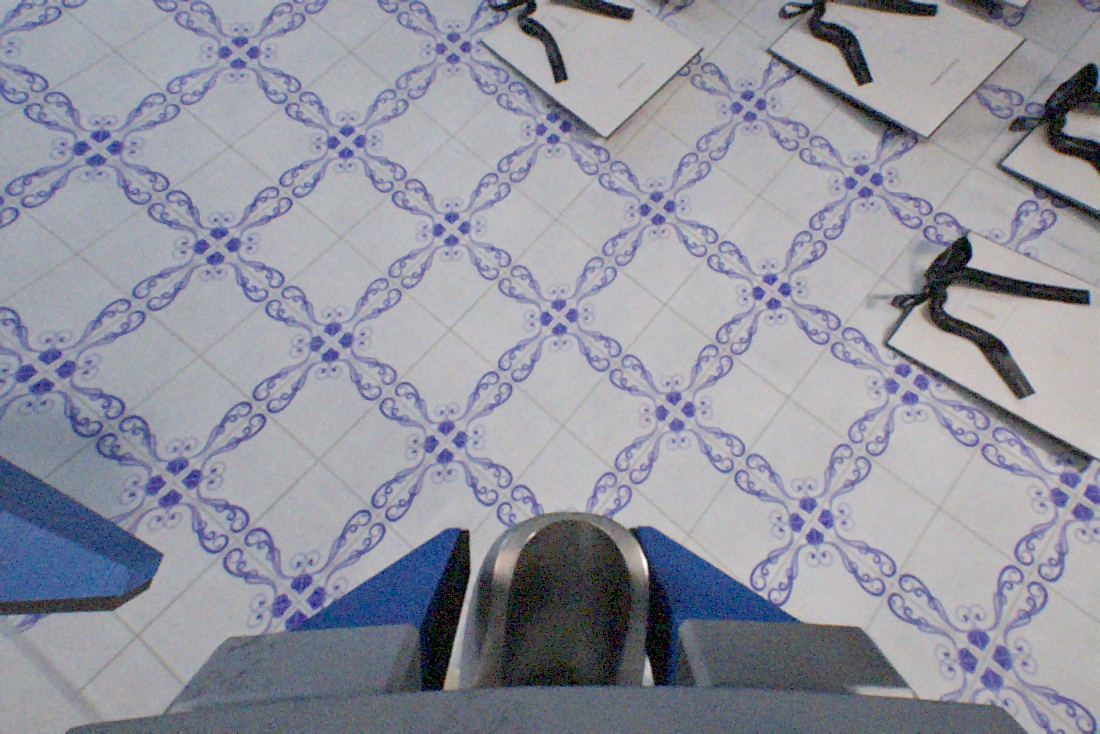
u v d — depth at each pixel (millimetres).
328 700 54
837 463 353
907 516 345
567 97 409
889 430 360
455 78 426
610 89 410
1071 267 399
